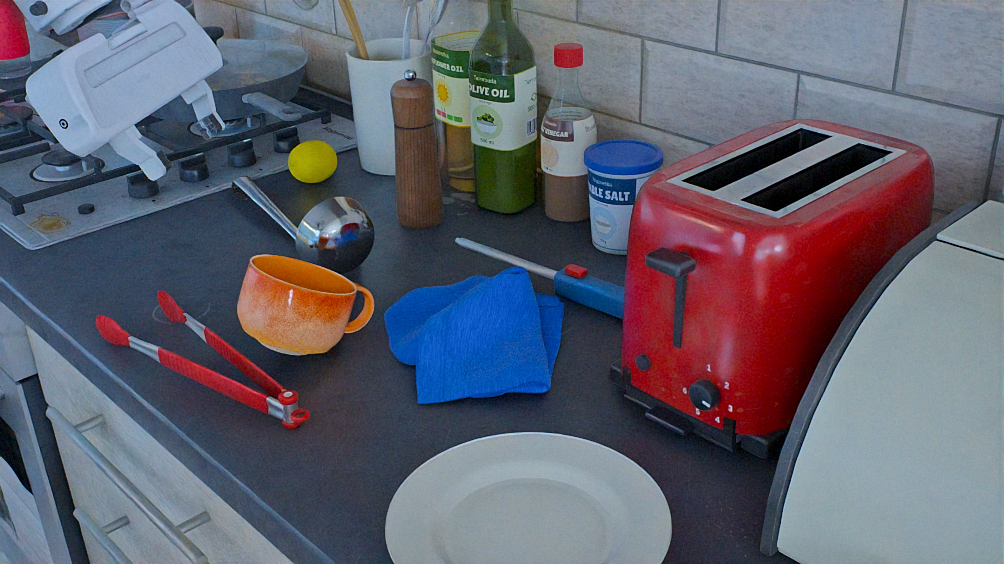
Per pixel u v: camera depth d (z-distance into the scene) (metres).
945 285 0.708
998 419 0.637
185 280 1.133
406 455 0.849
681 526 0.764
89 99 0.835
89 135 0.830
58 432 1.270
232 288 1.113
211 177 1.377
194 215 1.285
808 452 0.701
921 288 0.711
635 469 0.794
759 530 0.758
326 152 1.340
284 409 0.877
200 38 0.974
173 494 1.020
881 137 0.911
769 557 0.733
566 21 1.258
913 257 0.739
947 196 0.973
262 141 1.501
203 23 1.915
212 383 0.927
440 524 0.761
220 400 0.927
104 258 1.187
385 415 0.899
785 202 0.849
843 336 0.706
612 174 1.103
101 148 1.495
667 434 0.863
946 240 0.751
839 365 0.702
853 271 0.811
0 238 1.243
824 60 1.018
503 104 1.188
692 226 0.789
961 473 0.638
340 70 1.639
